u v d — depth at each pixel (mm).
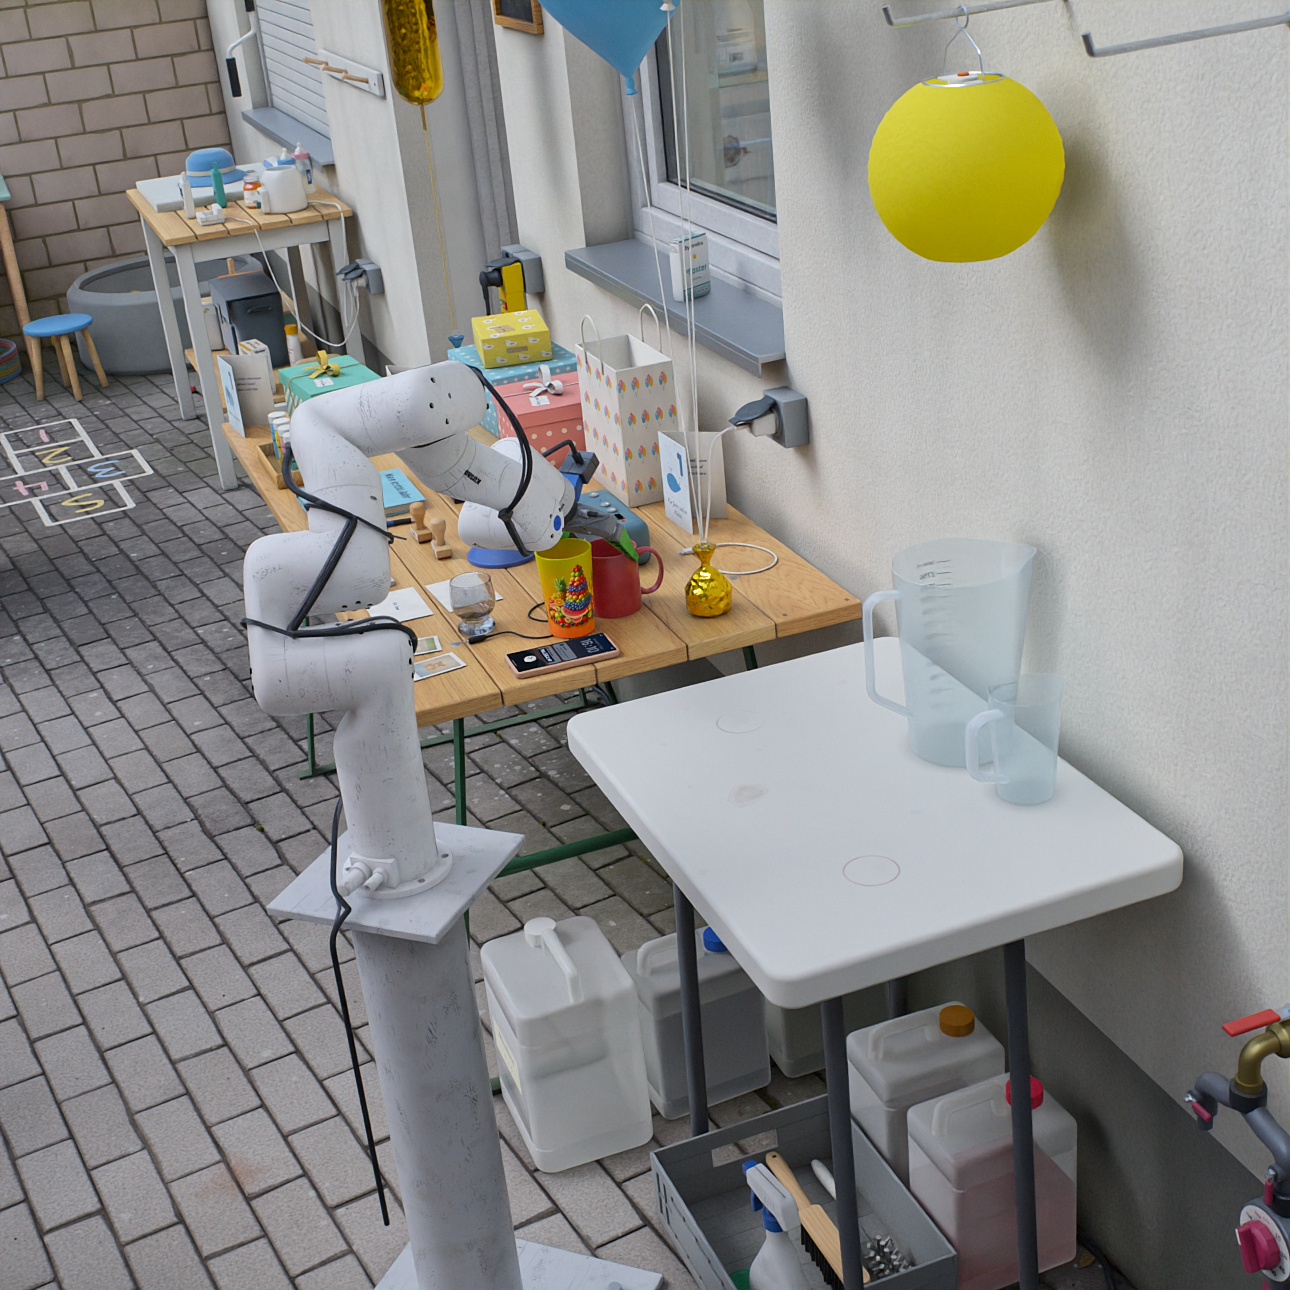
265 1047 3073
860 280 2483
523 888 3448
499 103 4822
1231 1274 2180
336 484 2006
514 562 2891
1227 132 1706
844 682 2461
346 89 5240
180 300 6920
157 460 6044
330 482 2007
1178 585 1950
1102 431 2018
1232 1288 2186
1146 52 1790
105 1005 3228
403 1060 2157
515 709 4133
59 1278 2624
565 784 3797
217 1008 3189
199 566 5130
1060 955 2397
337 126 5477
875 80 2313
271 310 5923
